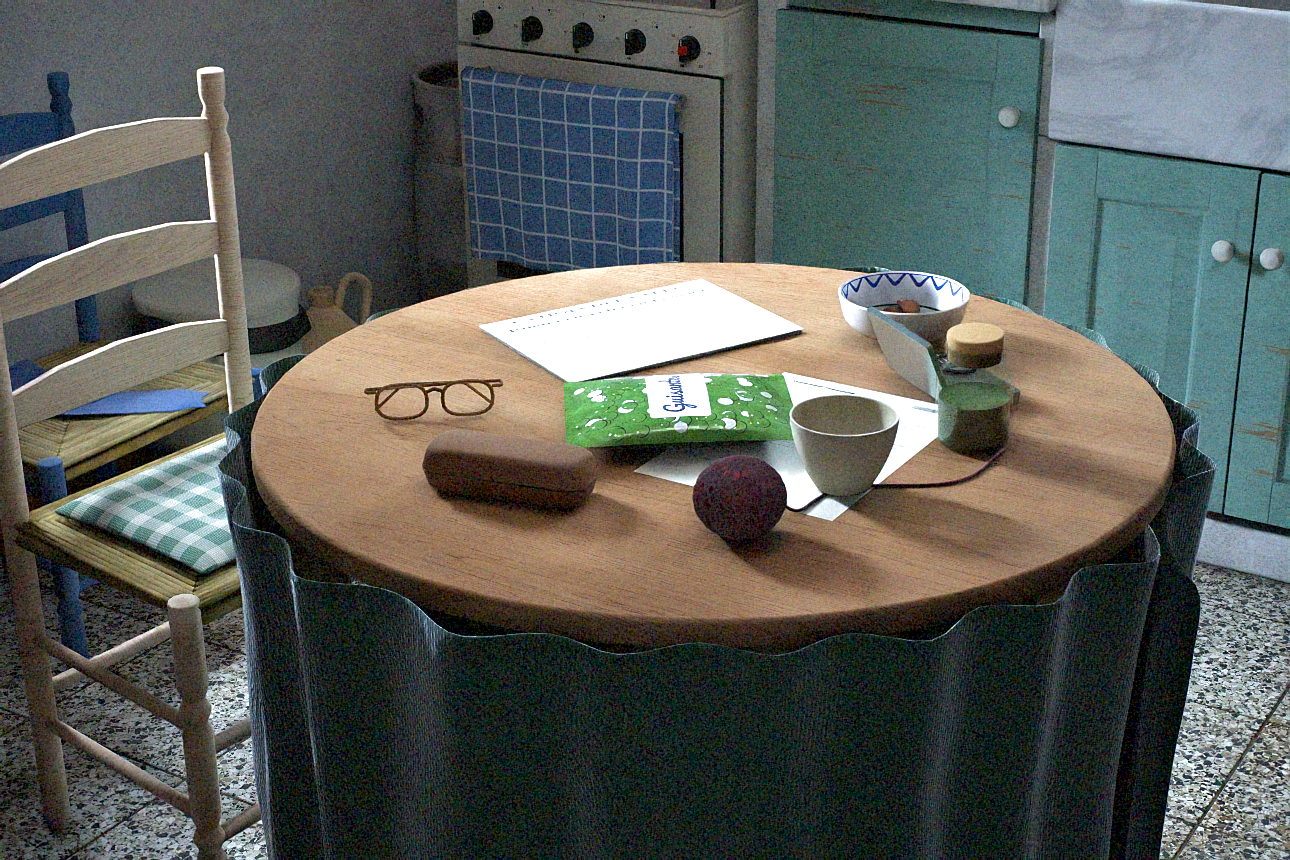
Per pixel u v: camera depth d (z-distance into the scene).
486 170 3.747
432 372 2.175
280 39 3.913
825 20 3.428
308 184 4.067
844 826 1.750
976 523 1.825
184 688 2.369
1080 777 1.883
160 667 3.129
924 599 1.694
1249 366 3.236
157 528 2.470
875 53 3.400
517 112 3.664
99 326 3.664
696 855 1.744
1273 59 3.055
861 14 3.723
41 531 2.527
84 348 3.439
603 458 1.963
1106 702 1.847
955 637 1.685
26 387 2.525
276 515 1.896
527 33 3.655
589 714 1.676
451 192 4.157
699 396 1.996
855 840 1.756
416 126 4.217
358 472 1.938
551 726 1.710
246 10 3.818
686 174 3.601
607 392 2.025
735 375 2.067
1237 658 3.128
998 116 3.288
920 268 3.492
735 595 1.702
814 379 2.146
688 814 1.723
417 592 1.743
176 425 3.179
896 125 3.425
